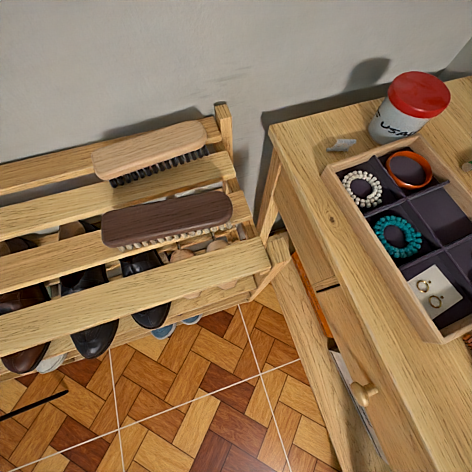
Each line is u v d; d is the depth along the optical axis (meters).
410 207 0.311
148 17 0.255
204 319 0.986
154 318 0.456
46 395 0.881
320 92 0.431
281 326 0.981
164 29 0.269
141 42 0.273
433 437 0.237
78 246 0.303
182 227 0.276
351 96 0.467
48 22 0.234
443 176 0.331
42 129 0.329
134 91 0.322
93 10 0.236
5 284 0.285
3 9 0.216
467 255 0.300
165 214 0.281
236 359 0.934
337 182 0.312
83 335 0.437
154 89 0.328
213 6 0.264
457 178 0.317
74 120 0.332
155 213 0.281
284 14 0.295
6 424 0.848
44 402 0.801
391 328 0.273
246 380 0.908
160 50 0.287
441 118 0.393
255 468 0.814
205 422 0.859
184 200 0.288
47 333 0.266
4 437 0.834
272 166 0.460
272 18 0.294
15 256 0.297
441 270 0.292
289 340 0.962
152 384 0.899
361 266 0.300
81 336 0.437
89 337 0.437
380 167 0.334
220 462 0.818
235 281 0.507
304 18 0.306
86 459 0.816
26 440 0.832
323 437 0.848
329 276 0.367
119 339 0.682
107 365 0.920
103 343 0.446
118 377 0.906
